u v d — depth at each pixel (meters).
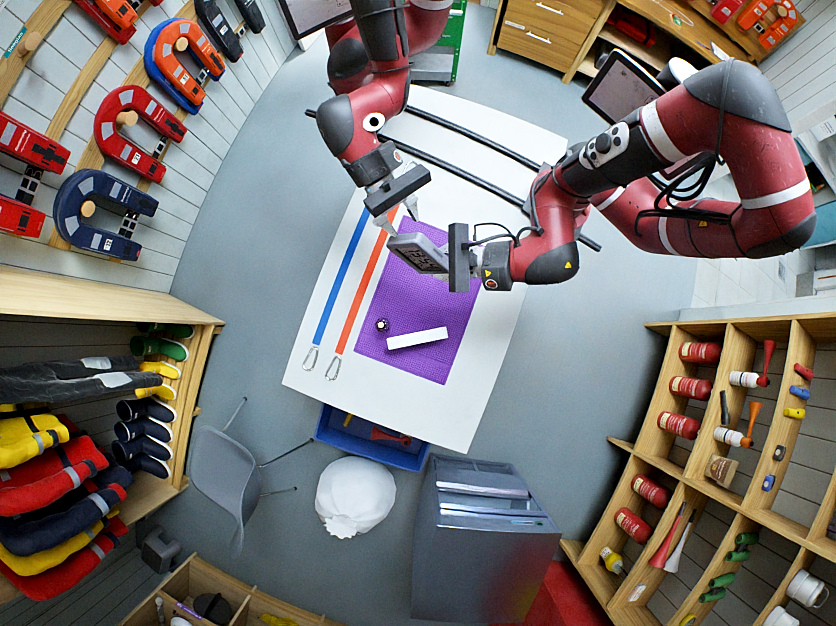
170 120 1.179
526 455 1.749
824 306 0.661
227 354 1.784
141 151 1.102
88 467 0.764
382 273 0.934
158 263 1.620
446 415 0.916
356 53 0.580
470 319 0.929
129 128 1.021
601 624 1.049
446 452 1.753
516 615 0.977
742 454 0.944
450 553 0.998
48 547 0.413
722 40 0.970
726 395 1.047
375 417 0.917
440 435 0.913
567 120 1.852
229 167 1.845
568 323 1.786
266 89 1.876
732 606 0.537
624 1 0.976
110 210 1.123
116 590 1.153
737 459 0.962
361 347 0.924
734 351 1.057
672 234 0.454
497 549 0.997
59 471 0.651
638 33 1.285
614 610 0.979
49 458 0.634
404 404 0.918
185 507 1.731
